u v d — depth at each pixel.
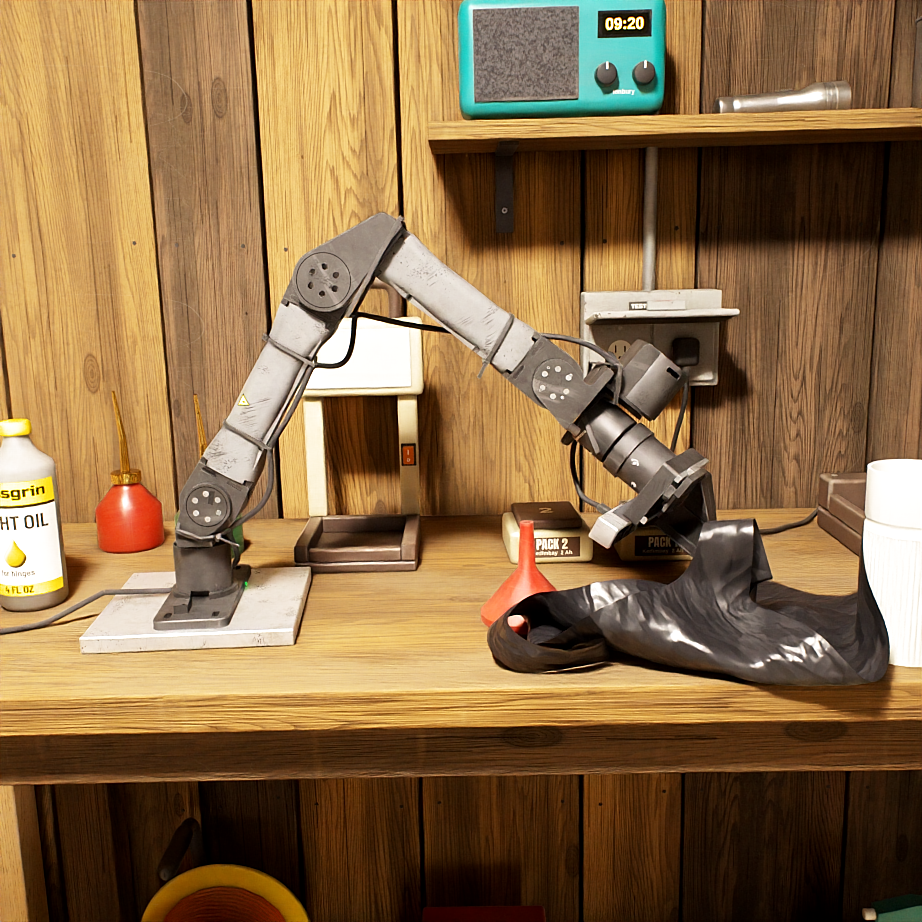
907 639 0.943
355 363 1.330
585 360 1.435
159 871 1.278
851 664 0.945
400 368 1.331
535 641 0.979
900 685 0.918
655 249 1.429
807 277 1.455
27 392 1.500
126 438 1.513
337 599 1.169
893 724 0.969
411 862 1.653
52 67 1.405
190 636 1.026
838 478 1.371
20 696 0.932
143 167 1.432
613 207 1.434
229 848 1.650
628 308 1.413
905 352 1.473
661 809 1.627
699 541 0.967
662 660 0.940
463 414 1.497
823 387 1.487
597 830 1.636
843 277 1.454
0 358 1.488
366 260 1.008
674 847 1.641
